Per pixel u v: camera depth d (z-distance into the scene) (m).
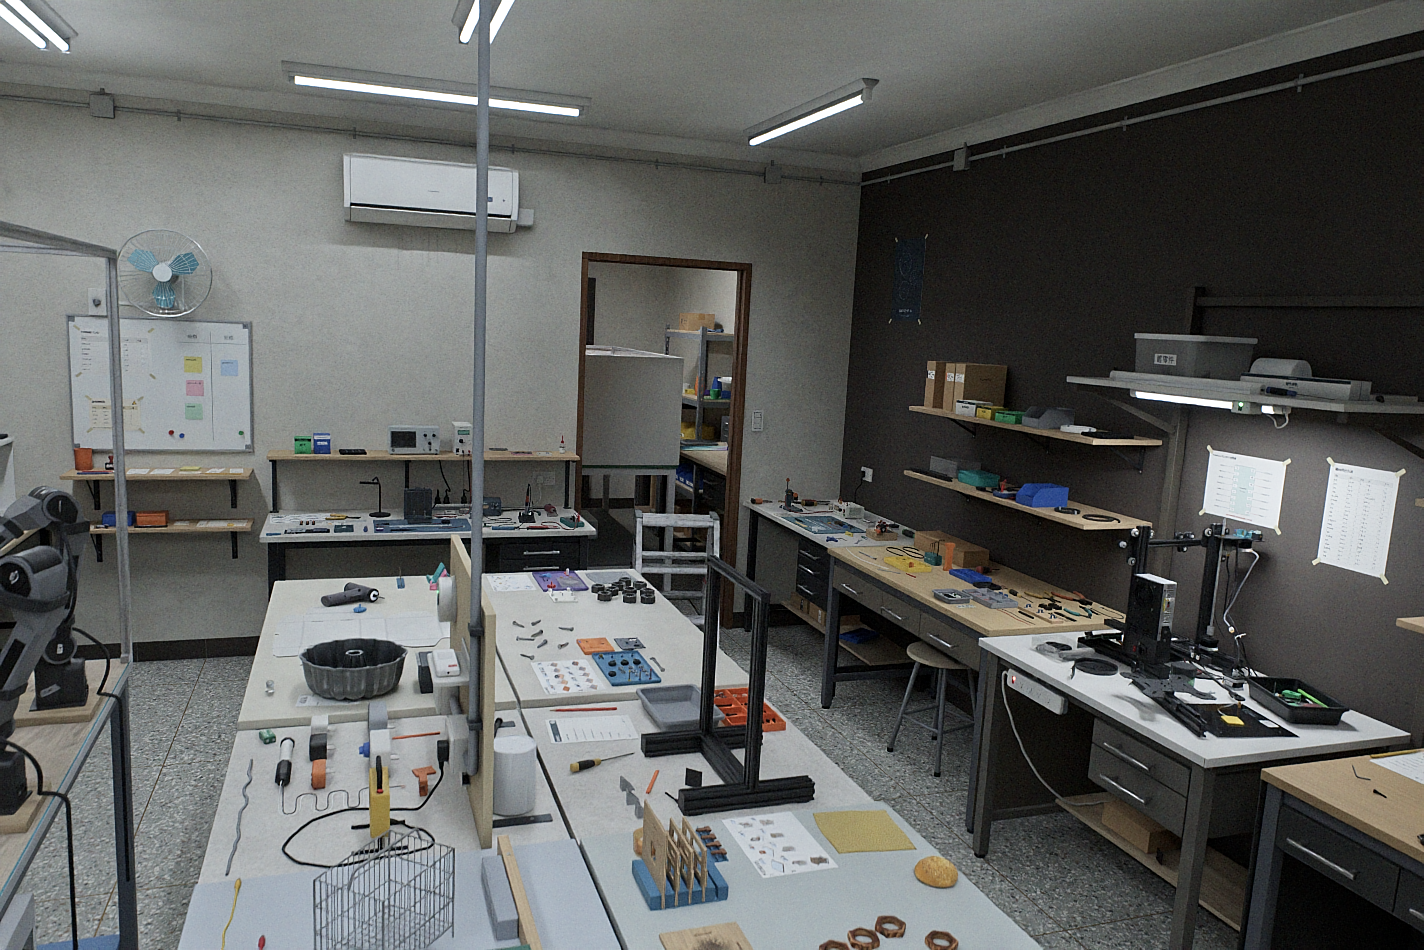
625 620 3.335
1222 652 3.233
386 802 1.864
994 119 4.452
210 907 1.655
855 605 4.889
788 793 2.147
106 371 4.672
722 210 5.512
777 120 4.664
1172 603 3.060
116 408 2.278
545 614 3.358
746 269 5.602
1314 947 2.622
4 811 1.614
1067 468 4.110
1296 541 3.117
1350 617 2.950
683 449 6.844
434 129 4.974
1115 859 3.511
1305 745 2.617
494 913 1.625
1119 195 3.826
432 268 5.075
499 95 4.370
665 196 5.398
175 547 4.899
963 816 3.769
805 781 2.171
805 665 5.360
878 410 5.575
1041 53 3.424
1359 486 2.920
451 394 5.204
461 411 5.234
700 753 2.386
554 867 1.826
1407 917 2.131
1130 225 3.773
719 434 7.972
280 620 3.147
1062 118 4.112
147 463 4.801
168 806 3.551
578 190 5.246
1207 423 3.438
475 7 2.983
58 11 3.510
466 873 1.792
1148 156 3.686
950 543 4.324
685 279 8.759
